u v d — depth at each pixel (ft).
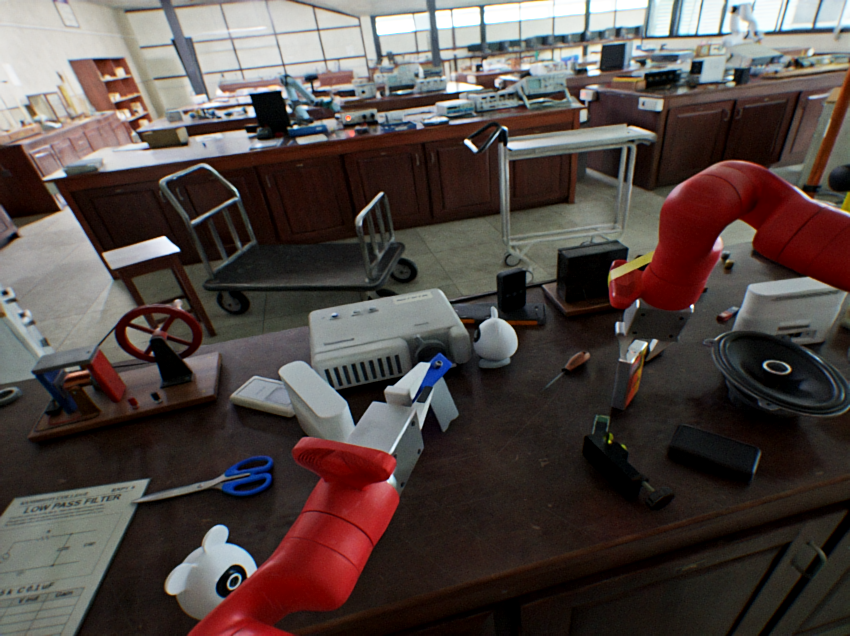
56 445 2.853
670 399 2.715
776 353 2.630
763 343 2.691
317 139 11.804
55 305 11.223
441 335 3.044
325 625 1.833
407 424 1.560
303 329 3.774
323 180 12.049
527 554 1.995
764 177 1.614
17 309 7.076
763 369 2.509
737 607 2.909
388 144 11.935
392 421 1.573
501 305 3.559
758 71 14.708
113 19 38.265
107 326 10.056
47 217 18.374
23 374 5.807
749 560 2.508
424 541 2.089
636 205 13.502
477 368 3.130
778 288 2.818
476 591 1.946
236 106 23.734
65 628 1.894
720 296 3.630
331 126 13.593
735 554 2.423
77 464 2.697
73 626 1.898
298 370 2.540
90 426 2.906
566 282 3.524
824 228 1.427
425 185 12.755
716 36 28.748
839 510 2.440
